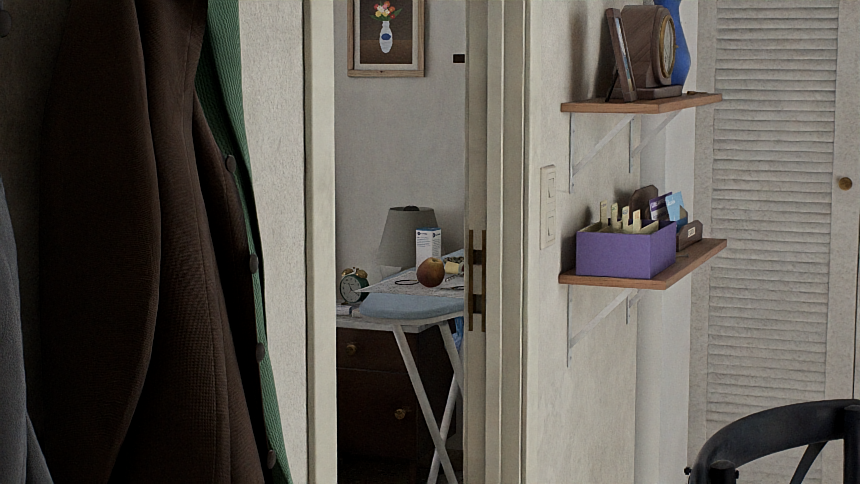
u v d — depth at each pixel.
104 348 1.239
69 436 1.264
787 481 3.948
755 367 3.949
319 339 1.854
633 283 2.823
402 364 4.562
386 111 4.877
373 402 4.614
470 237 2.684
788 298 3.886
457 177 4.816
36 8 1.306
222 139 1.439
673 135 3.520
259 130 1.705
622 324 3.391
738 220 3.916
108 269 1.234
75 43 1.252
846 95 3.767
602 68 3.115
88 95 1.242
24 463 1.055
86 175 1.243
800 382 3.908
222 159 1.343
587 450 3.153
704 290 3.960
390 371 4.580
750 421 2.121
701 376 3.992
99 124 1.236
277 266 1.764
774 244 3.886
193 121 1.327
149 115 1.260
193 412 1.266
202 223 1.289
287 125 1.770
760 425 2.136
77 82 1.248
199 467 1.270
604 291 3.222
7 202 1.281
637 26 3.033
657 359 3.516
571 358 2.981
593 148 2.899
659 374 3.519
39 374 1.336
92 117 1.237
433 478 3.466
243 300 1.344
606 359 3.268
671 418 3.659
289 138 1.777
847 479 2.226
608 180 3.208
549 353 2.851
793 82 3.820
